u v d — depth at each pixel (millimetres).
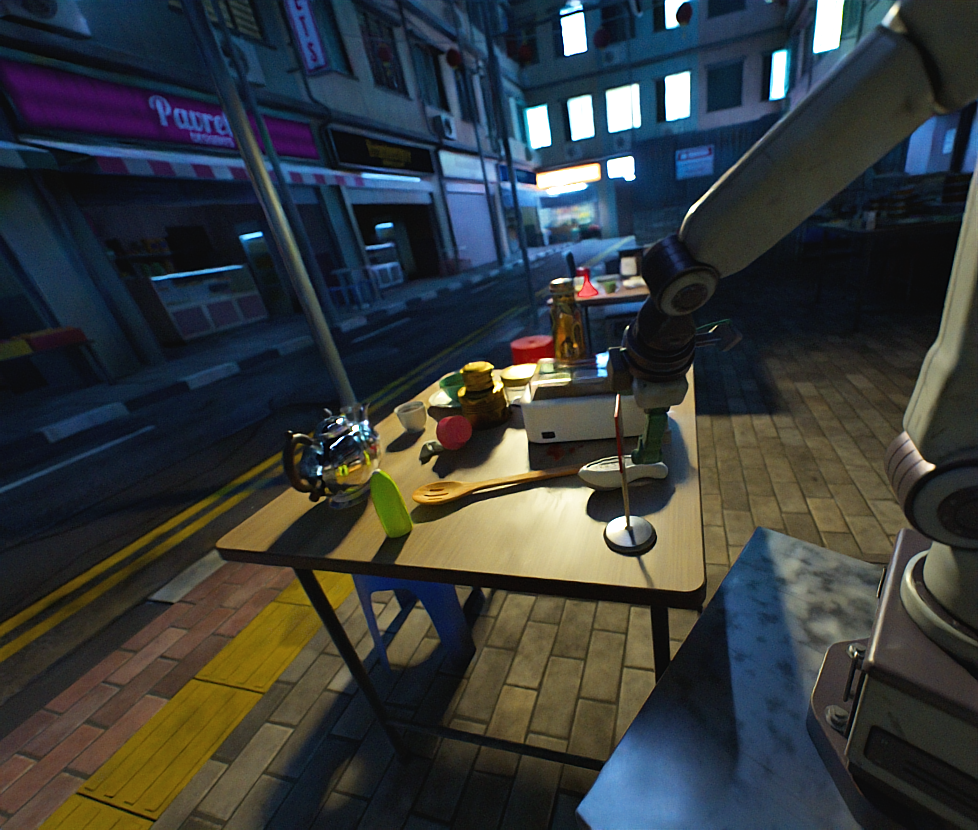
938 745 332
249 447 2961
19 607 1742
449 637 1200
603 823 439
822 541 1488
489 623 1362
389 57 8678
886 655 344
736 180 271
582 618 1333
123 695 1306
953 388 274
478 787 963
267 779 1037
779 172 254
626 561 519
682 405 898
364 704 1176
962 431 282
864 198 6454
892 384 2508
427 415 1044
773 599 651
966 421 279
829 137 240
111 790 1062
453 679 1206
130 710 1256
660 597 476
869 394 2433
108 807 1031
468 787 966
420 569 559
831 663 509
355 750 1073
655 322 356
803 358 3076
